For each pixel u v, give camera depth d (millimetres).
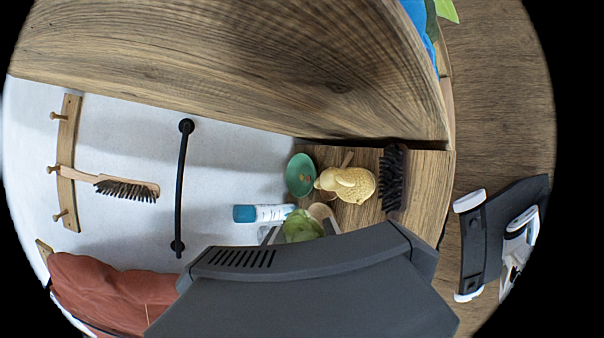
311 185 456
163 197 363
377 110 163
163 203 362
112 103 290
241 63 116
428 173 224
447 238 511
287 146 564
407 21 54
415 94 104
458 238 449
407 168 252
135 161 328
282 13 62
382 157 285
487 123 431
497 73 334
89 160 250
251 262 55
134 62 114
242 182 482
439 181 202
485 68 412
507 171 274
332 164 426
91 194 245
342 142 503
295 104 200
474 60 477
